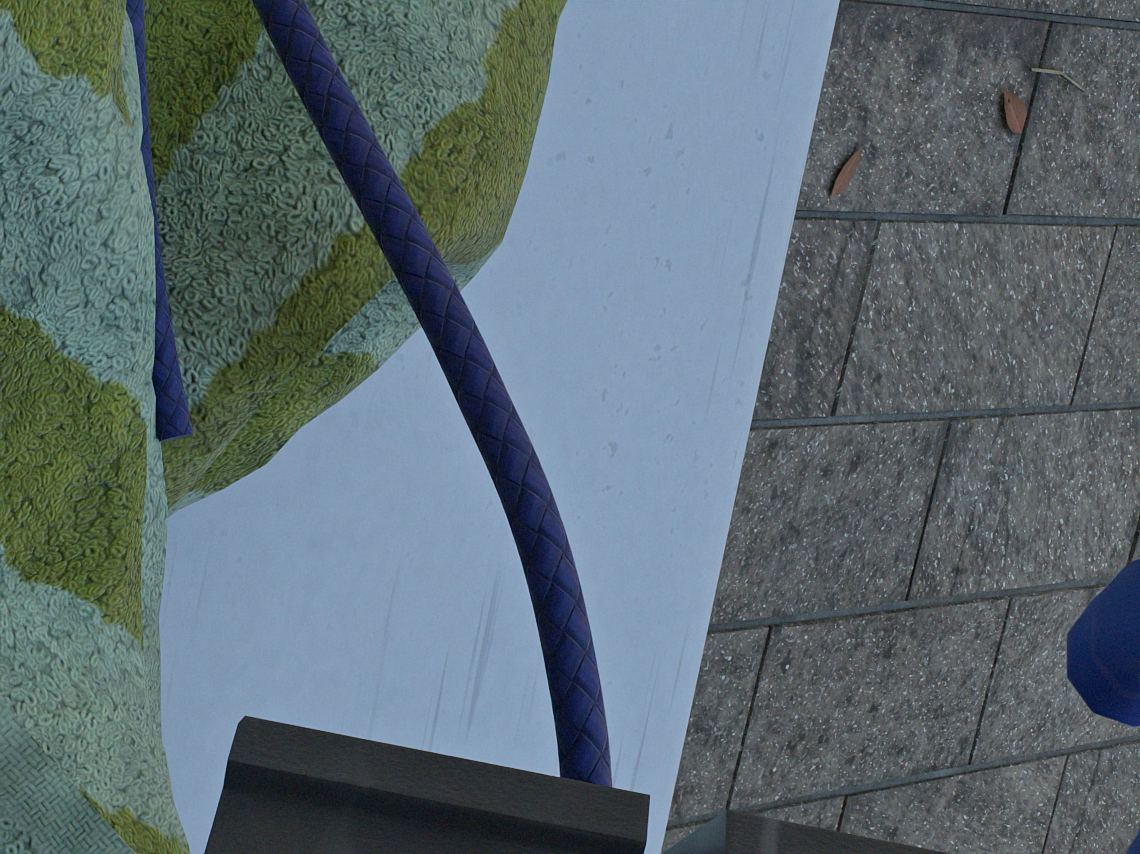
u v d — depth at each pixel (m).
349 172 0.290
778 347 1.825
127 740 0.399
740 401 0.537
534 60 0.432
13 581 0.389
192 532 0.457
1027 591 2.099
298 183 0.409
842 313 1.858
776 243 0.531
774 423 1.850
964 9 1.855
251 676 0.475
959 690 2.072
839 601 1.946
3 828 0.375
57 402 0.381
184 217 0.411
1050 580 2.110
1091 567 2.142
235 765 0.192
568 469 0.511
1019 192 1.946
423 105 0.414
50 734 0.390
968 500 2.011
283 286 0.407
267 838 0.190
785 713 1.942
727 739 1.909
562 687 0.274
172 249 0.410
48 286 0.372
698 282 0.520
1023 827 2.184
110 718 0.398
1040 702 2.147
